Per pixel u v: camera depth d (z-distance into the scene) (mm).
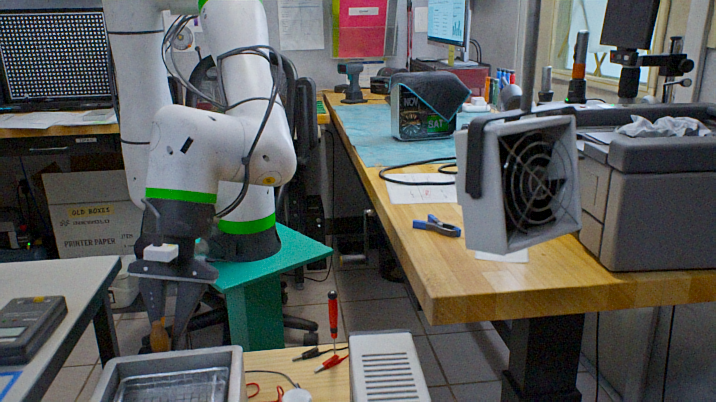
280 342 1389
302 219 2023
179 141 781
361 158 1436
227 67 956
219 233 1230
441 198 1122
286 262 1240
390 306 2304
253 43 975
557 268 808
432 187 1194
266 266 1222
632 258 773
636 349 1563
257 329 1331
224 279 1166
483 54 2666
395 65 2803
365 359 714
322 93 2648
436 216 1024
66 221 2447
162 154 783
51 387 1844
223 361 745
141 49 1056
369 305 2316
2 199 2780
